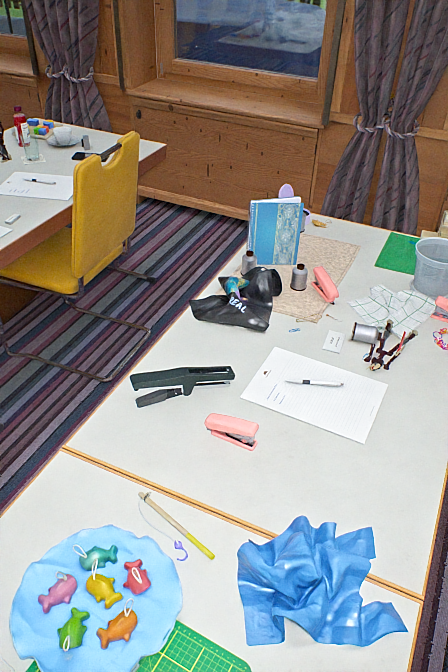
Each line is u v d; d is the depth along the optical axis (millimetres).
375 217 2911
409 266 1796
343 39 2675
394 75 2608
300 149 3071
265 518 1068
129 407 1284
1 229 1903
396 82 2682
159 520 1059
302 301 1623
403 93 2605
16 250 1883
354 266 1789
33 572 960
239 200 3413
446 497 2002
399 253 1858
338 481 1139
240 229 3514
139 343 2588
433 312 1588
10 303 2709
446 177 2828
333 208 3103
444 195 2881
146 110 3338
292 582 910
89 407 2296
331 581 911
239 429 1170
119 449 1188
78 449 1185
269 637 895
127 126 3454
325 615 886
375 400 1315
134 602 925
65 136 2490
